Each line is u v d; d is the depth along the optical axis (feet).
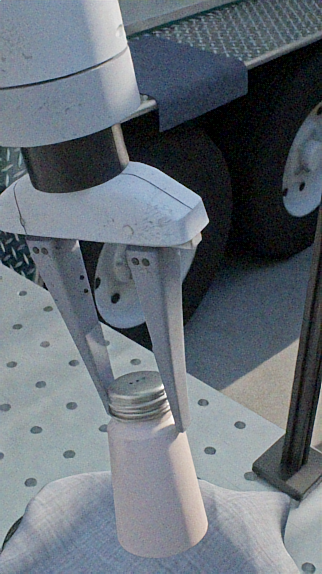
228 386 6.675
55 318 3.288
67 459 2.649
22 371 3.011
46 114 1.155
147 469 1.520
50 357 3.081
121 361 3.069
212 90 5.694
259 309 7.583
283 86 7.049
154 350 1.428
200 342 7.154
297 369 2.366
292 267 8.196
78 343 1.534
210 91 5.680
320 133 7.998
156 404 1.506
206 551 1.861
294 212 8.015
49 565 1.948
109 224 1.278
